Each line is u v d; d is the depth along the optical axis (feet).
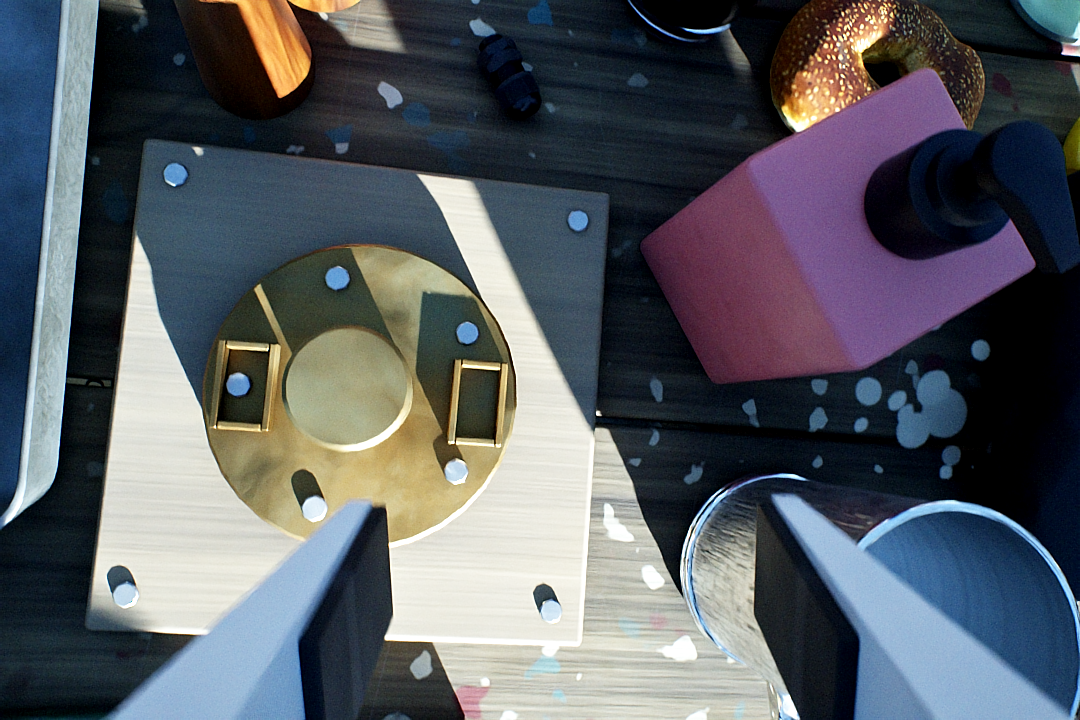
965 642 0.233
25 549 1.077
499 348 1.080
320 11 1.189
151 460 1.054
